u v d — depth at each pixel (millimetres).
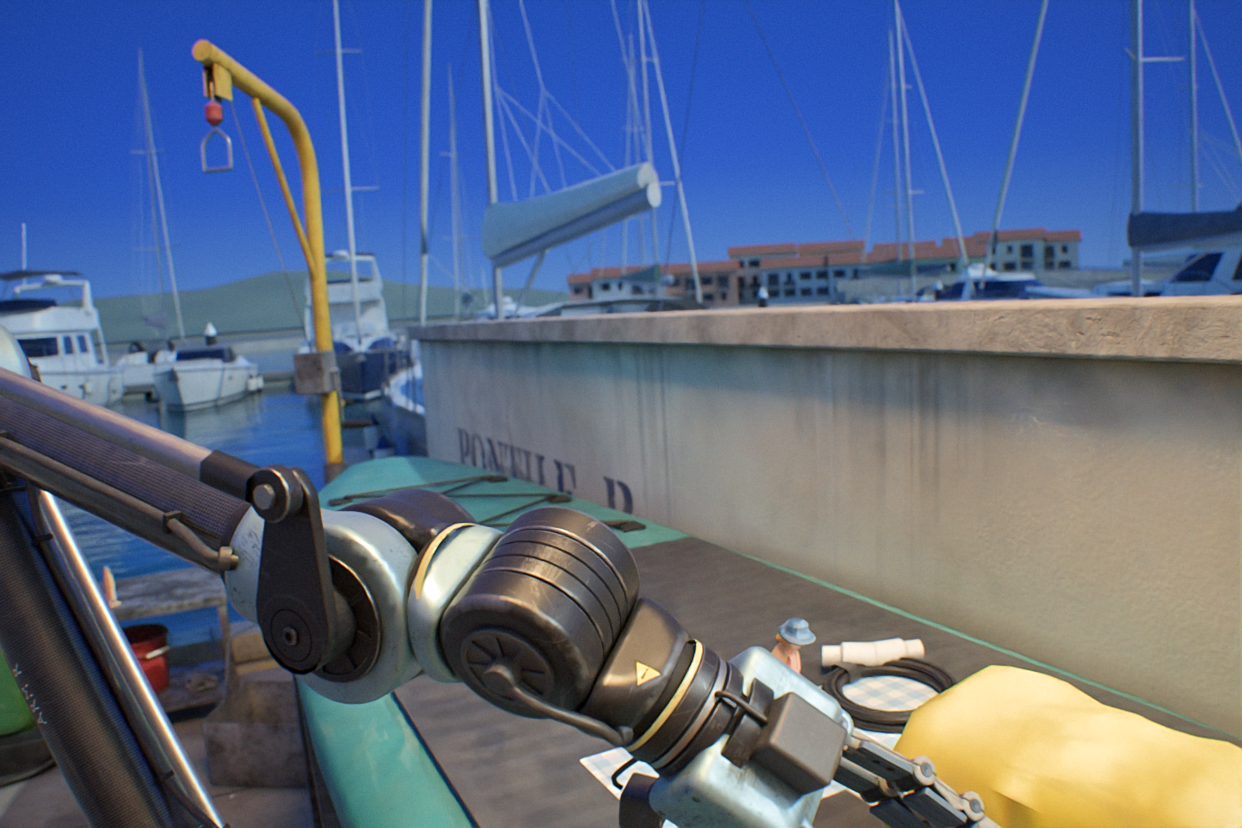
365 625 414
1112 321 878
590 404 2193
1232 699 835
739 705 391
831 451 1386
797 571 1502
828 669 953
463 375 3149
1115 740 477
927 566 1220
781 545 1536
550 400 2428
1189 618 870
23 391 442
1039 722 506
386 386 12337
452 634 393
